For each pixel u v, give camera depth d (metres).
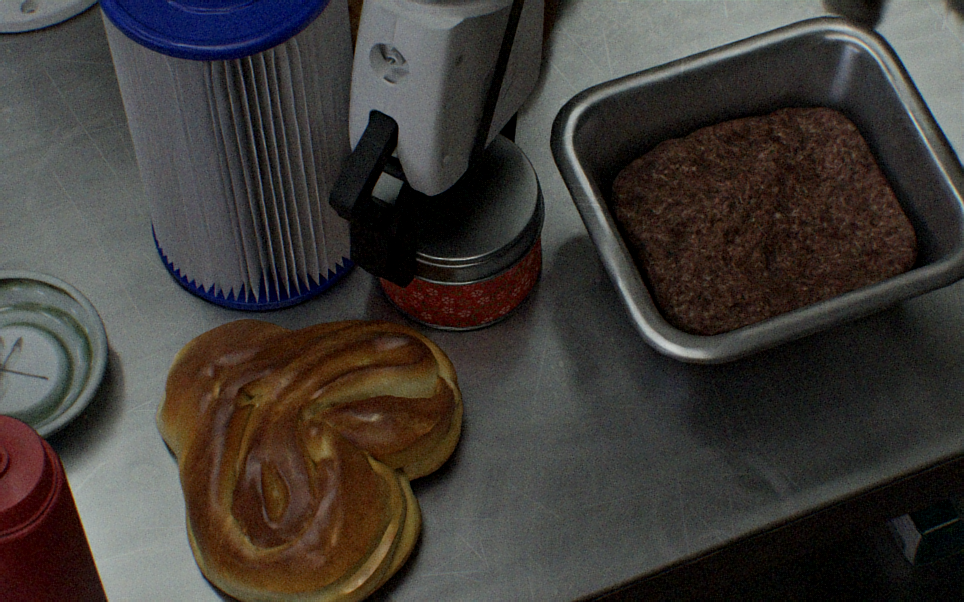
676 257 1.145
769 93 1.197
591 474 1.132
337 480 1.074
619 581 1.103
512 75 1.099
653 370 1.161
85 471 1.137
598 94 1.167
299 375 1.110
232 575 1.073
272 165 1.101
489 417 1.149
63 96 1.253
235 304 1.176
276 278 1.159
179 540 1.117
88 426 1.150
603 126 1.172
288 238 1.140
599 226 1.127
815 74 1.198
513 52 1.089
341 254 1.188
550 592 1.100
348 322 1.151
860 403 1.150
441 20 1.024
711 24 1.271
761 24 1.270
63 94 1.254
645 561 1.108
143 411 1.154
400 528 1.090
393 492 1.090
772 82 1.193
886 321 1.173
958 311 1.176
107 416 1.153
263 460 1.082
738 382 1.157
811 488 1.126
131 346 1.173
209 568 1.086
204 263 1.164
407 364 1.115
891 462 1.133
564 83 1.252
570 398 1.154
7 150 1.236
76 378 1.150
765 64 1.184
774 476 1.130
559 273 1.191
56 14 1.270
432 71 1.032
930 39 1.263
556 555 1.110
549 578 1.104
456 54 1.033
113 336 1.176
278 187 1.109
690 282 1.142
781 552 1.144
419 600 1.099
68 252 1.202
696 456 1.136
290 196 1.117
